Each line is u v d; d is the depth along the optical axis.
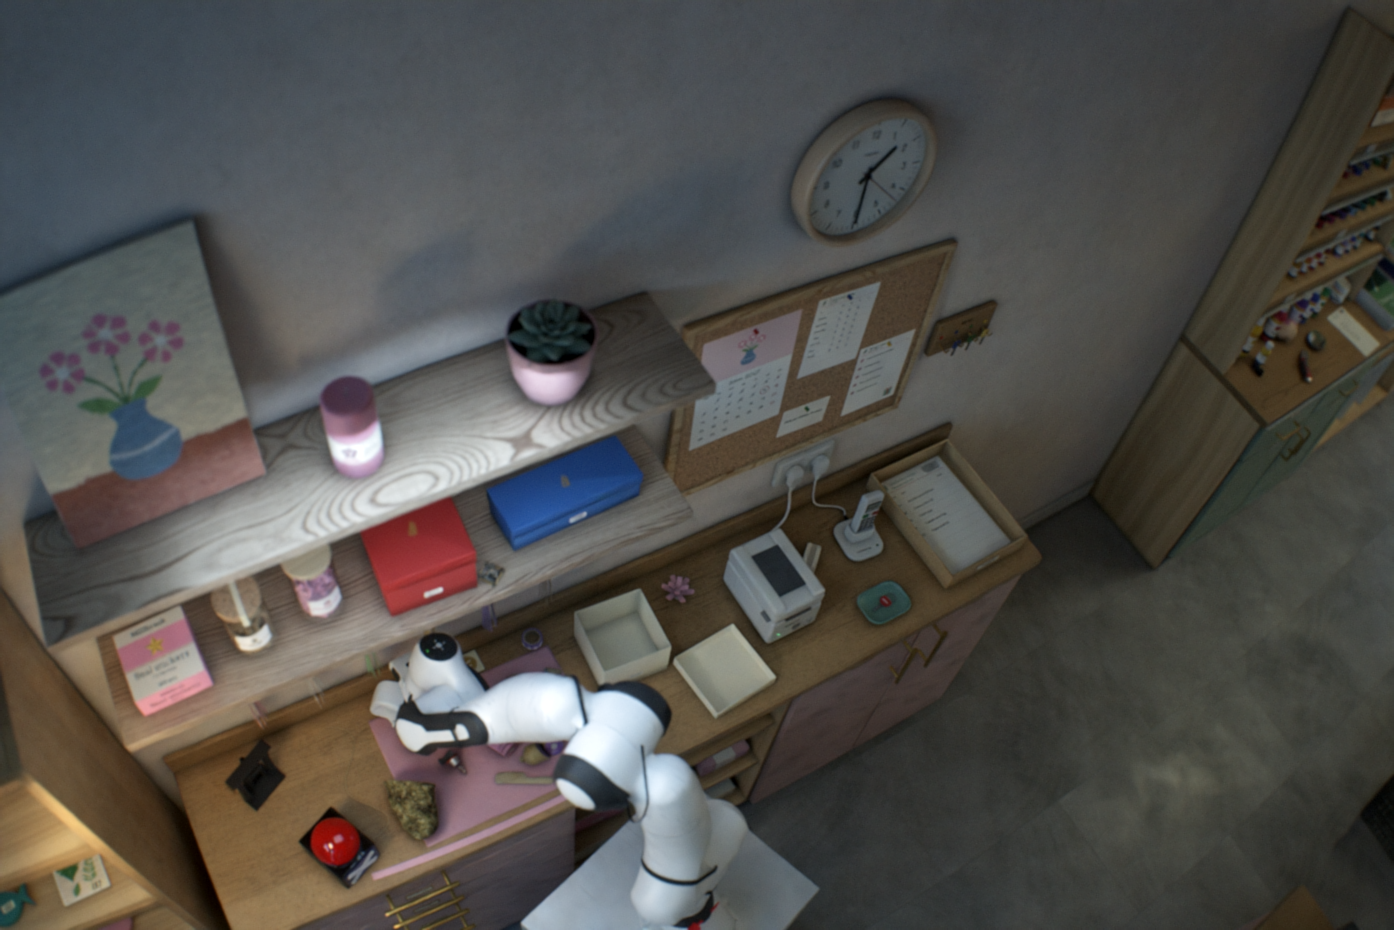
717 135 1.502
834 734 2.778
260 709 1.861
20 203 0.958
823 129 1.610
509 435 1.473
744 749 2.661
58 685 1.460
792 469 2.369
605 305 1.650
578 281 1.582
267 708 1.974
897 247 1.968
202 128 1.042
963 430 2.776
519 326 1.475
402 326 1.451
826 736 2.747
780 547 2.297
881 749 3.144
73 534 1.243
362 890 1.853
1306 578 3.738
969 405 2.679
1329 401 3.408
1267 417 3.011
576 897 1.999
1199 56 2.016
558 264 1.532
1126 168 2.209
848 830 2.971
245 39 0.992
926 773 3.108
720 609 2.341
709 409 2.016
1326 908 2.884
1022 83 1.779
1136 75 1.947
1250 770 3.198
